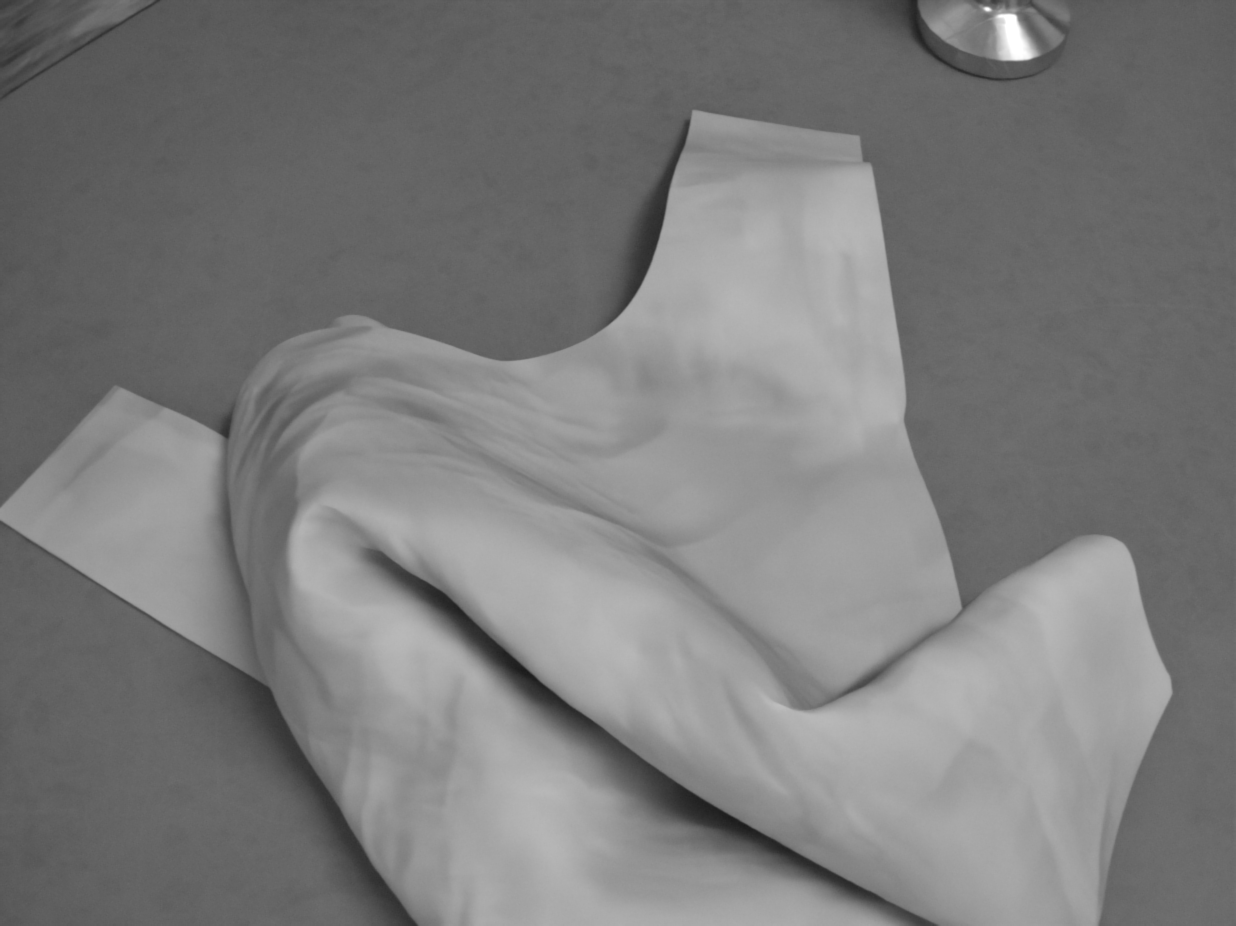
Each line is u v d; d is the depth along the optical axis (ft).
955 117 2.000
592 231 1.889
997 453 1.729
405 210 1.905
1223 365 1.797
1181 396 1.773
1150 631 1.614
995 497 1.699
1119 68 2.057
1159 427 1.750
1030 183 1.942
